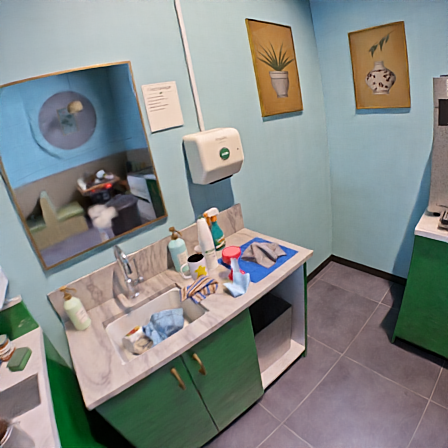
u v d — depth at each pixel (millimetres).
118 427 707
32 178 800
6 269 802
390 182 1693
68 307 870
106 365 744
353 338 1558
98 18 812
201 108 1214
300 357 1530
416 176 1519
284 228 1825
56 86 778
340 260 2339
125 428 726
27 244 845
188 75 1128
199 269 1101
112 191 1011
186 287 1078
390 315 1641
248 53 1314
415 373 1183
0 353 696
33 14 661
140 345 909
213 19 1128
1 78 662
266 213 1669
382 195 1783
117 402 691
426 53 1152
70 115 838
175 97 1107
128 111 978
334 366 1404
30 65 713
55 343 967
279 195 1716
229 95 1300
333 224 2264
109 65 880
